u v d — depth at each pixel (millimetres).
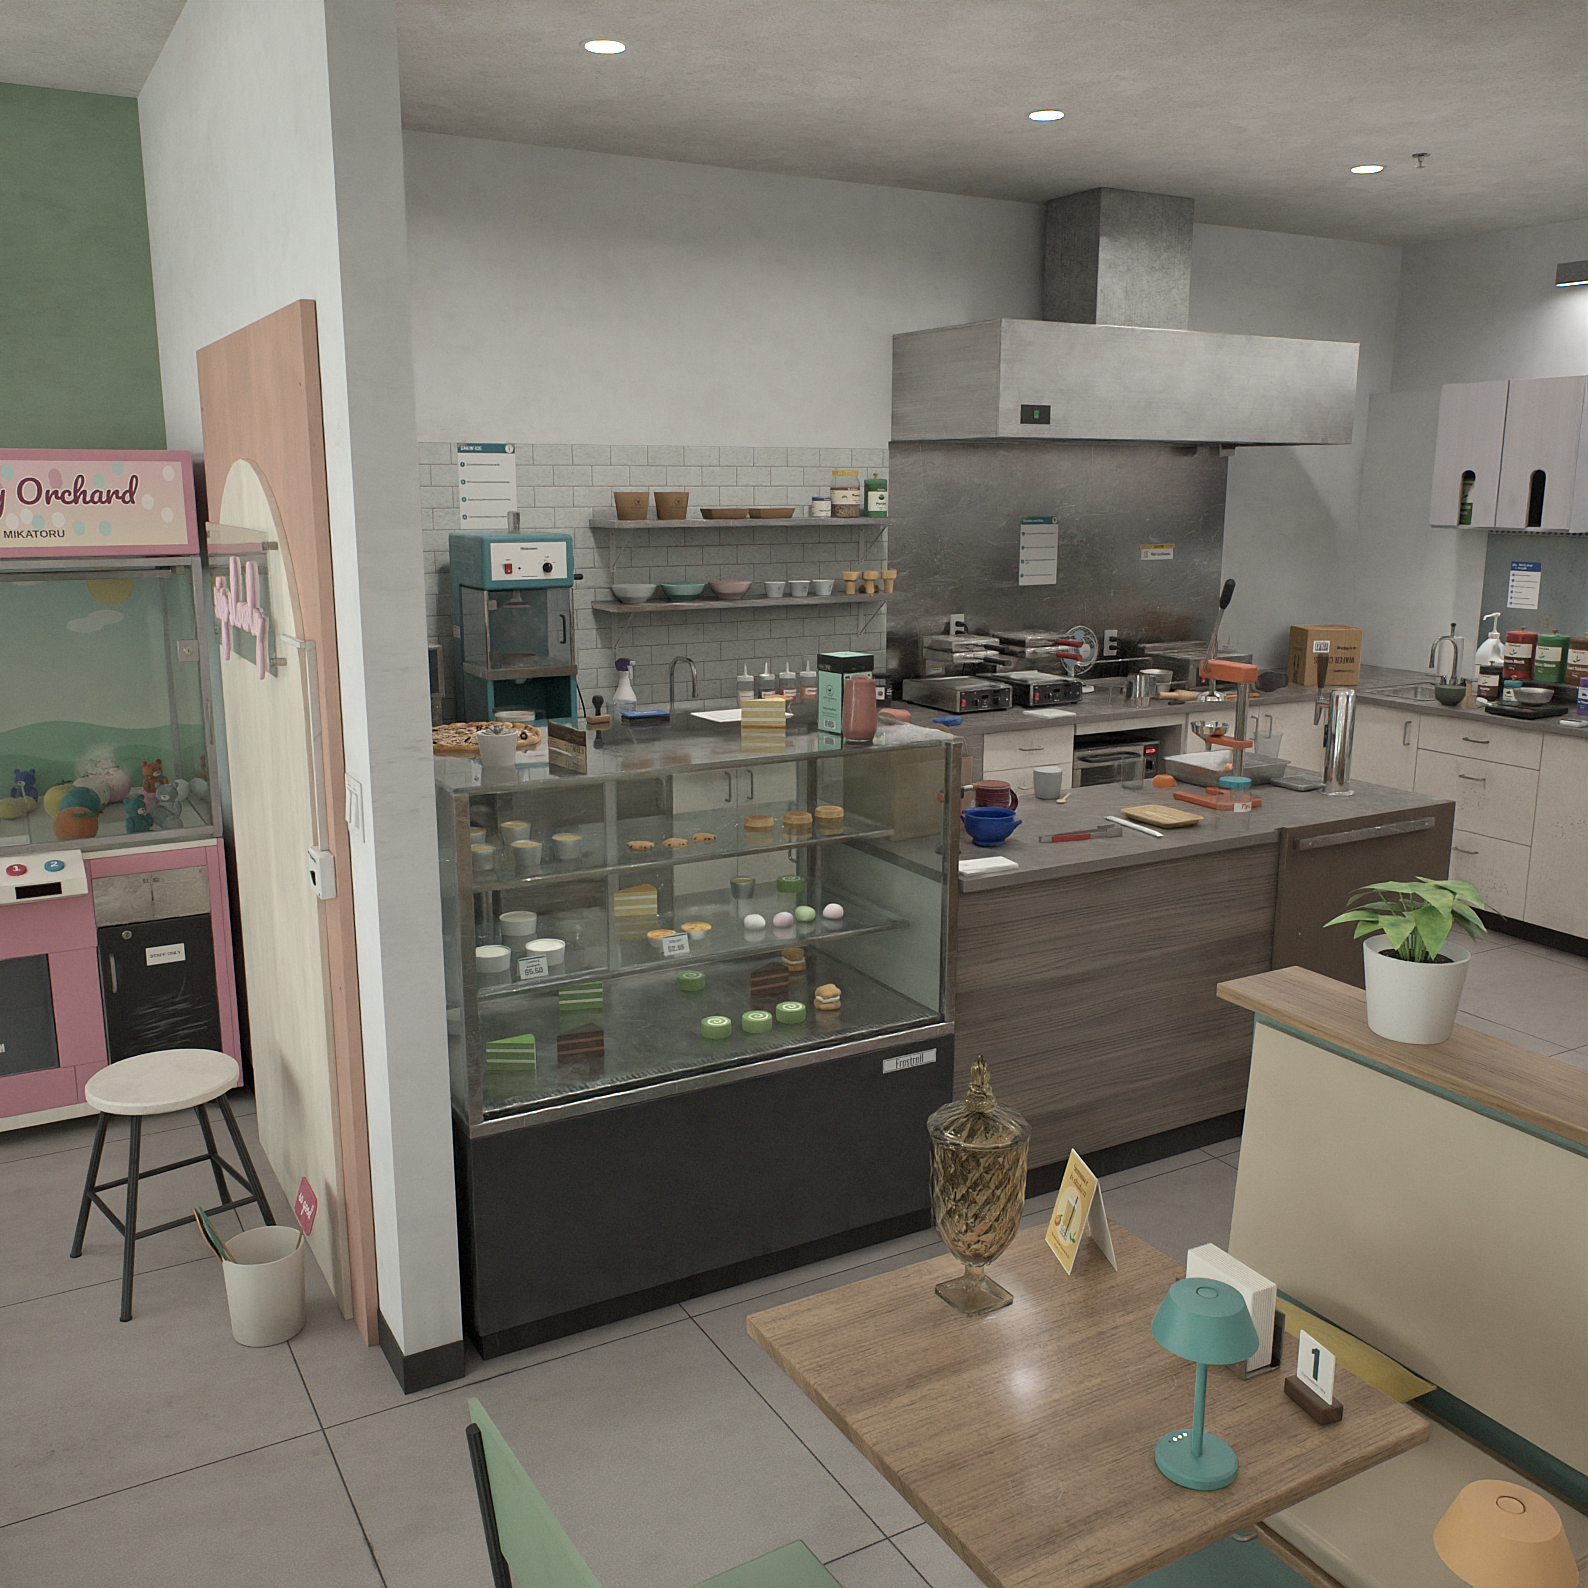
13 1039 4180
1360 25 3735
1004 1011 3610
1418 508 7167
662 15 3666
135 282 4562
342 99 2491
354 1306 3236
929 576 6228
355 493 2620
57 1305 3309
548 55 4015
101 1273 3442
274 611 3128
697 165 5393
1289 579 7302
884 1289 2011
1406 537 7242
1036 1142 3745
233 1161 4008
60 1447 2824
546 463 5311
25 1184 3875
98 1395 2984
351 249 2542
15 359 4442
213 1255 3523
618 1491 2705
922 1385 1798
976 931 3519
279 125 2831
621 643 5584
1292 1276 2433
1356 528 7474
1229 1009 4014
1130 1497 1601
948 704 5898
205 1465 2773
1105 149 5141
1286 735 6484
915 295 5949
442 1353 3011
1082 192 5887
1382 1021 2204
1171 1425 1723
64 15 3677
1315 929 4086
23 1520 2626
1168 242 6005
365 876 2844
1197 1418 1635
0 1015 4266
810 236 5670
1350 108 4567
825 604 5998
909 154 5227
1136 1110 3905
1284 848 3973
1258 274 6836
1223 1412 1747
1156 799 4327
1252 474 7049
